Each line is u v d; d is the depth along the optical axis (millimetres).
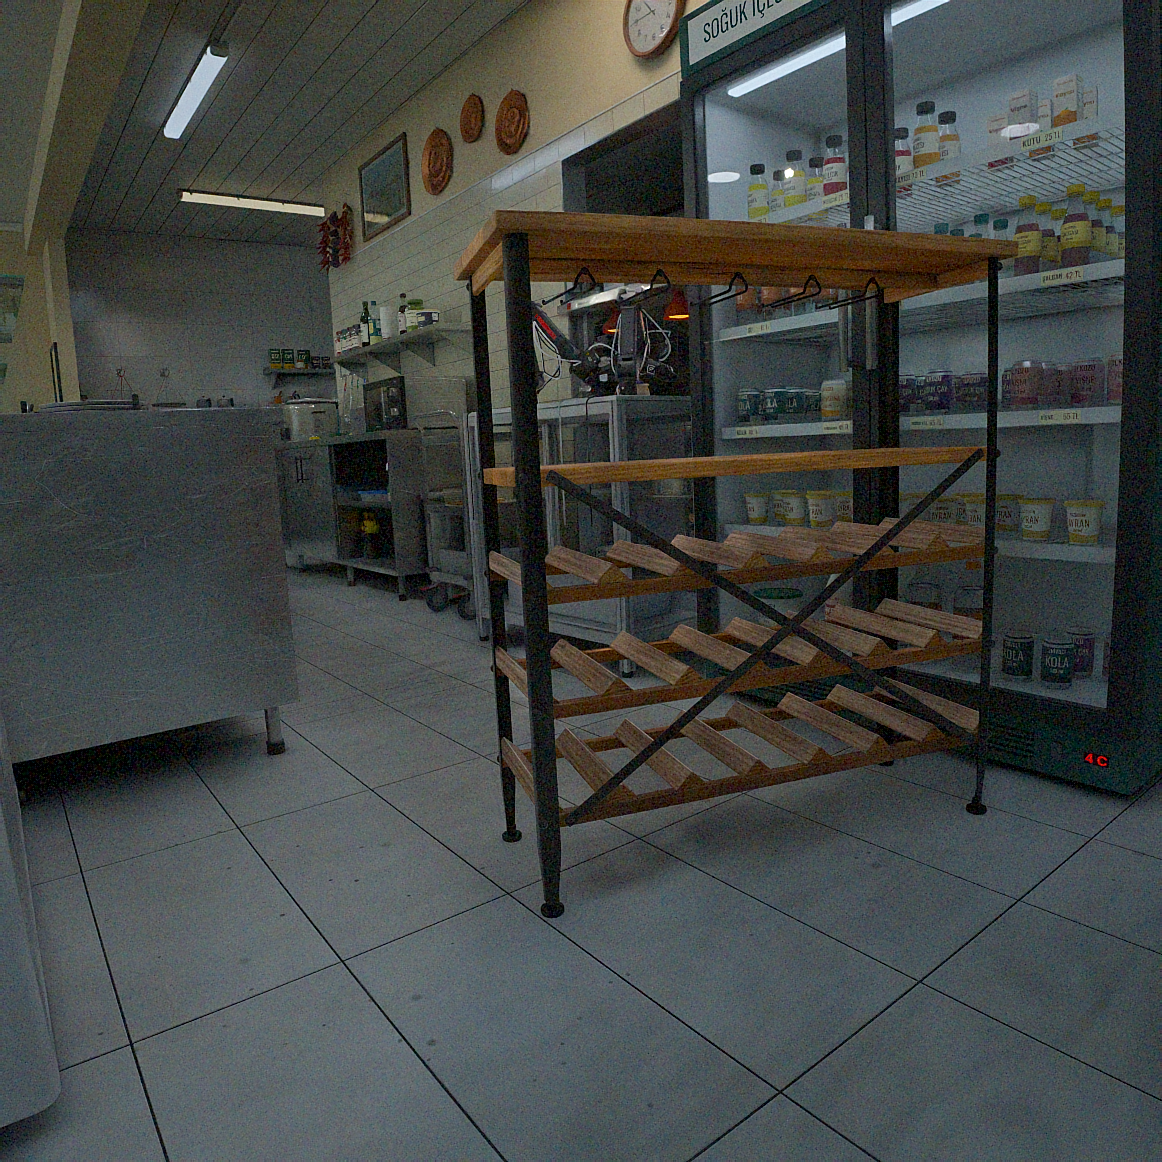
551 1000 1116
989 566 1518
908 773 1815
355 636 3527
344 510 4879
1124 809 1570
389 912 1357
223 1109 931
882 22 1748
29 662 1730
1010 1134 839
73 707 1791
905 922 1251
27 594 1717
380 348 5010
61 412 1725
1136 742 1568
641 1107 917
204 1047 1038
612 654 1615
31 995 866
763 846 1523
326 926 1320
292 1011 1109
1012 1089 901
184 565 1911
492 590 1542
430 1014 1096
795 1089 930
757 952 1200
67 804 1842
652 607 2917
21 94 4232
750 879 1409
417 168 4795
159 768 2055
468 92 4253
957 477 1467
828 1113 891
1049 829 1512
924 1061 958
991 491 1497
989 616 1534
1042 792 1672
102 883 1476
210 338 7491
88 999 1138
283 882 1467
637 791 1802
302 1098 948
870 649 1463
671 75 3099
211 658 1968
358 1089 961
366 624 3773
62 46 3543
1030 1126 847
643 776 1883
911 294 1647
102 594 1809
